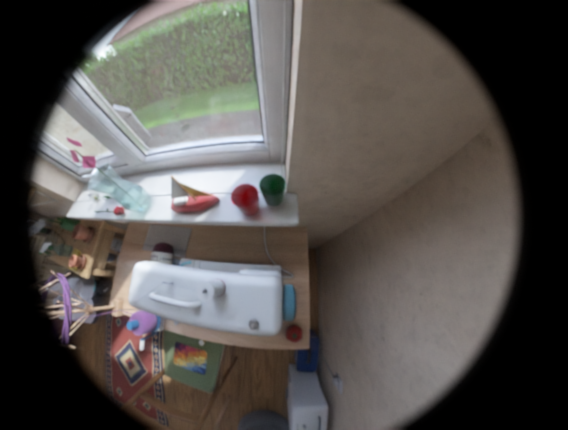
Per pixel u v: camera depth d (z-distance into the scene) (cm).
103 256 57.5
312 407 43.6
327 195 35.8
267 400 71.9
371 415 23.0
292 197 34.2
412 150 18.6
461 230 16.1
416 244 26.8
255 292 21.5
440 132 13.9
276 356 88.5
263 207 33.3
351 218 51.7
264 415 61.3
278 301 21.2
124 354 78.7
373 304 40.5
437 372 13.1
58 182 29.9
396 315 29.4
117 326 89.9
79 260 43.5
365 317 43.5
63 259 46.9
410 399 15.3
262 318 19.8
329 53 9.1
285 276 45.1
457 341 12.2
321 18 6.5
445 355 13.2
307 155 23.0
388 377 24.4
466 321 12.0
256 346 38.7
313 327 97.2
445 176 19.1
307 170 26.8
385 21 5.5
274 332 19.2
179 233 55.5
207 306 20.5
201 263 43.0
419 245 25.9
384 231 39.4
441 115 11.6
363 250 51.2
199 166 39.7
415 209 27.5
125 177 40.7
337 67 10.2
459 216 16.5
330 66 10.3
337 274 75.0
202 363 53.4
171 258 47.5
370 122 15.7
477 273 12.3
